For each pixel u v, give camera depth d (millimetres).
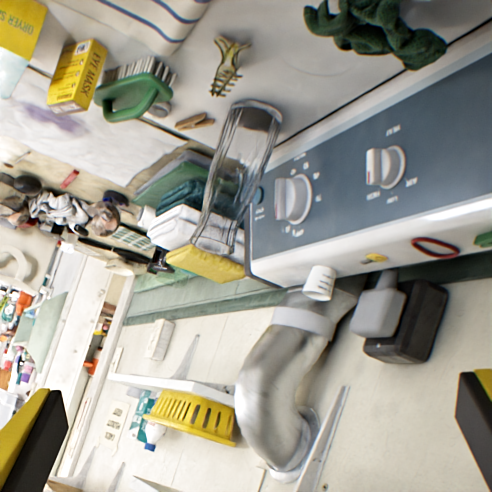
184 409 1269
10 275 2102
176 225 1188
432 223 724
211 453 1401
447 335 869
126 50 911
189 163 1180
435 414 845
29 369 3771
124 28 847
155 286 2123
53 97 942
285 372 1055
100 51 917
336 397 1035
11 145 1470
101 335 4761
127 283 2435
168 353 1845
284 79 855
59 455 4744
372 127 813
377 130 804
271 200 1053
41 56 1005
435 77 711
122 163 1350
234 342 1469
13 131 1372
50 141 1363
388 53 701
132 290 2380
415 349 876
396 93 771
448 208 700
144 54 906
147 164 1311
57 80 945
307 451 1071
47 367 3454
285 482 1101
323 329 1064
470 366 816
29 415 107
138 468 1778
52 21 901
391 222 786
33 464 100
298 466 1081
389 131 784
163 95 930
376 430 939
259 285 1442
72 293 3460
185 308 1812
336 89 839
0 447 99
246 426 1084
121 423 2033
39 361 3548
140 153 1269
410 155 752
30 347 3533
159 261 1666
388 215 791
